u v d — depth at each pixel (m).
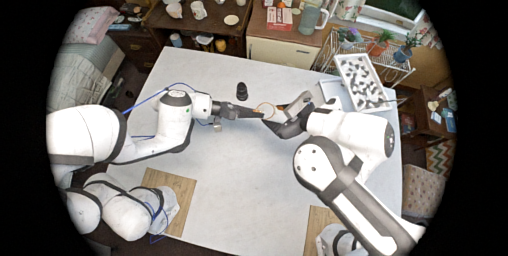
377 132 0.307
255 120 0.977
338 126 0.370
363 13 1.312
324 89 1.024
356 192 0.243
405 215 1.448
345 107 0.984
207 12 1.237
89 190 0.405
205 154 0.905
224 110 0.593
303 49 1.110
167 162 0.887
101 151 0.289
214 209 0.812
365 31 1.400
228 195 0.836
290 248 0.755
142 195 0.584
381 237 0.206
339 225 0.764
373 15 1.301
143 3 1.539
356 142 0.336
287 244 0.761
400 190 0.844
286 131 0.484
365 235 0.221
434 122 1.145
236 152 0.911
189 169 0.877
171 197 0.783
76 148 0.244
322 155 0.291
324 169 0.282
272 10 1.082
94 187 0.430
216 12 1.237
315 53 1.119
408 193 1.164
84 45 1.379
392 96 1.049
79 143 0.248
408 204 1.134
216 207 0.816
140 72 1.958
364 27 1.354
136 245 1.344
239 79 1.072
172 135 0.498
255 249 0.753
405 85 1.866
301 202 0.828
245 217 0.802
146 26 1.200
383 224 0.208
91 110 0.284
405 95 1.916
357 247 0.546
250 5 1.269
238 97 1.010
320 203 0.827
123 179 0.849
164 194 0.745
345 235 0.635
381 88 0.768
